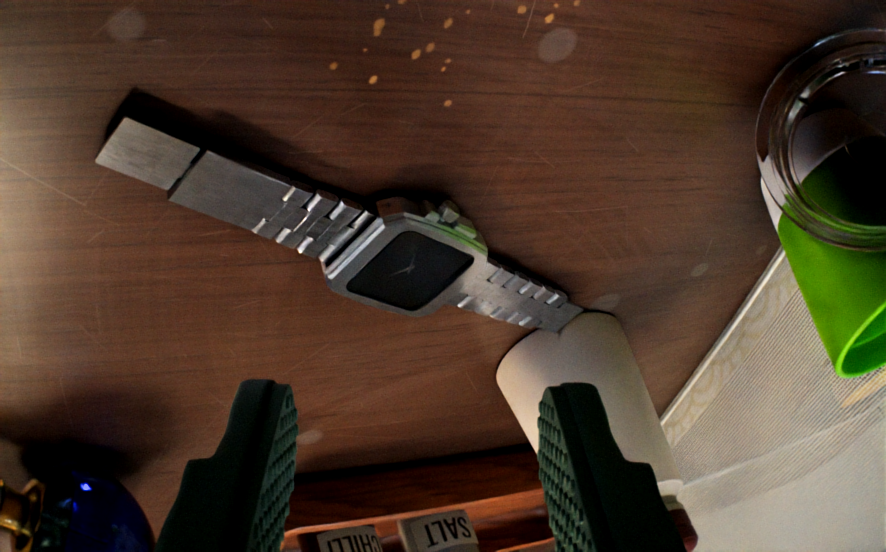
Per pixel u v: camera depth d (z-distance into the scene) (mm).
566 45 229
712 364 424
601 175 278
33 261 219
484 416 389
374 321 298
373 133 229
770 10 245
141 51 184
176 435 313
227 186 215
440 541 404
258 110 209
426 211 248
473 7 208
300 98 211
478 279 286
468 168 253
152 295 248
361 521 366
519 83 234
